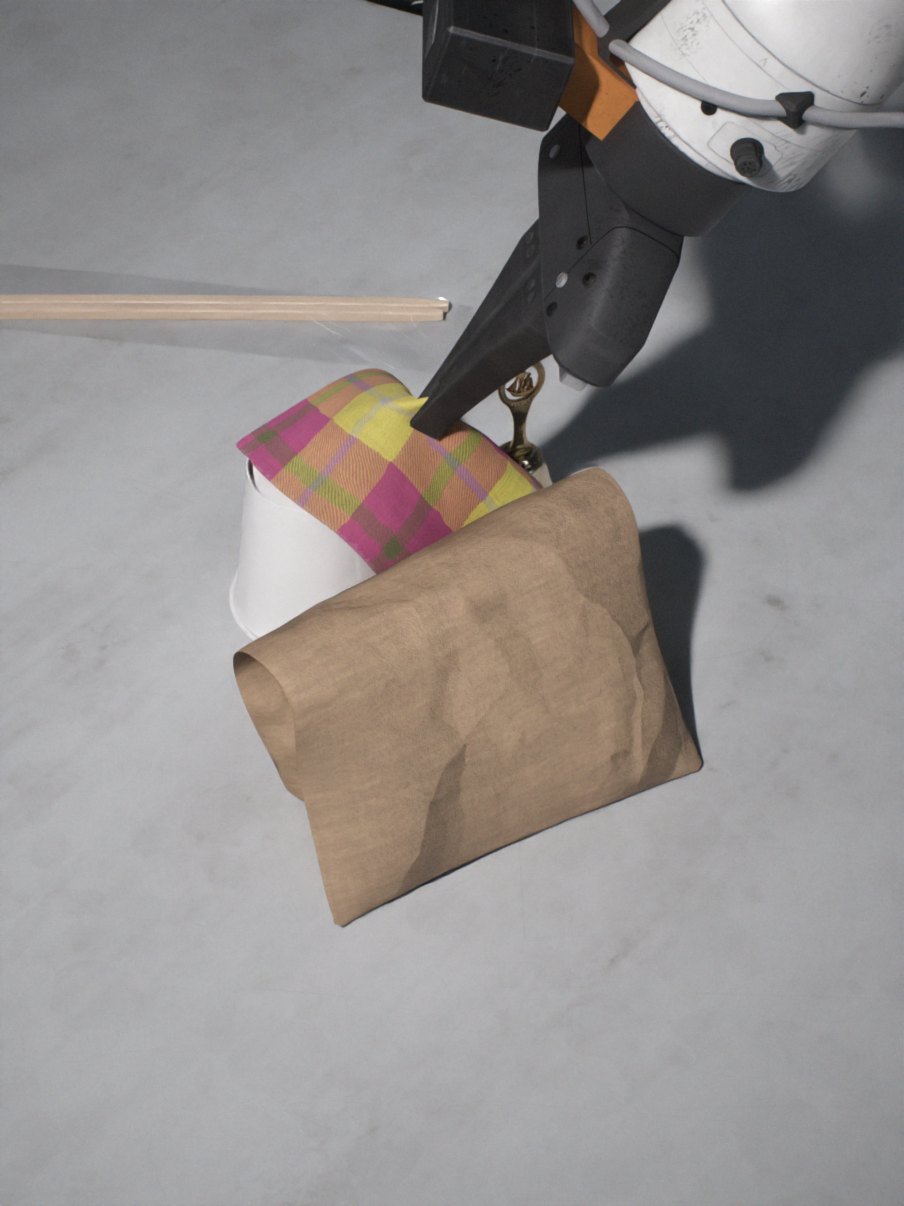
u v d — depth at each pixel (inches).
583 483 40.12
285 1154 36.07
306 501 40.91
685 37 34.73
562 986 38.17
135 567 44.34
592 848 40.04
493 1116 36.55
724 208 36.82
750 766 41.26
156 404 47.36
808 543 44.92
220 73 55.02
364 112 54.04
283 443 41.80
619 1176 35.87
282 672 37.19
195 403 47.39
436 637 38.13
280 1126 36.39
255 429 46.90
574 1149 36.17
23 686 42.34
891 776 41.14
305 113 53.99
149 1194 35.58
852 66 34.29
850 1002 38.01
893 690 42.47
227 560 44.48
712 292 49.86
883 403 47.59
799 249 50.86
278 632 38.02
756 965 38.47
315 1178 35.80
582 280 36.34
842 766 41.28
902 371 48.25
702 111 34.85
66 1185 35.67
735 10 34.17
